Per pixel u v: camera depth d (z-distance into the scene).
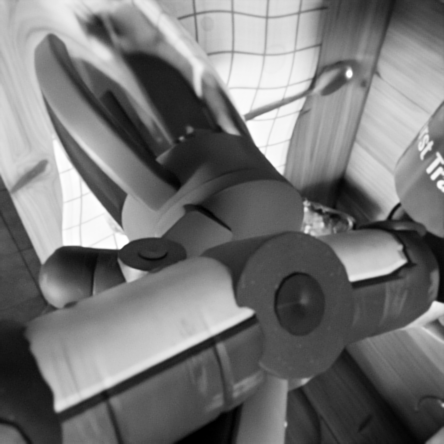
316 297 0.076
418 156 0.279
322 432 0.917
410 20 0.581
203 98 0.264
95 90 0.272
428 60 0.577
